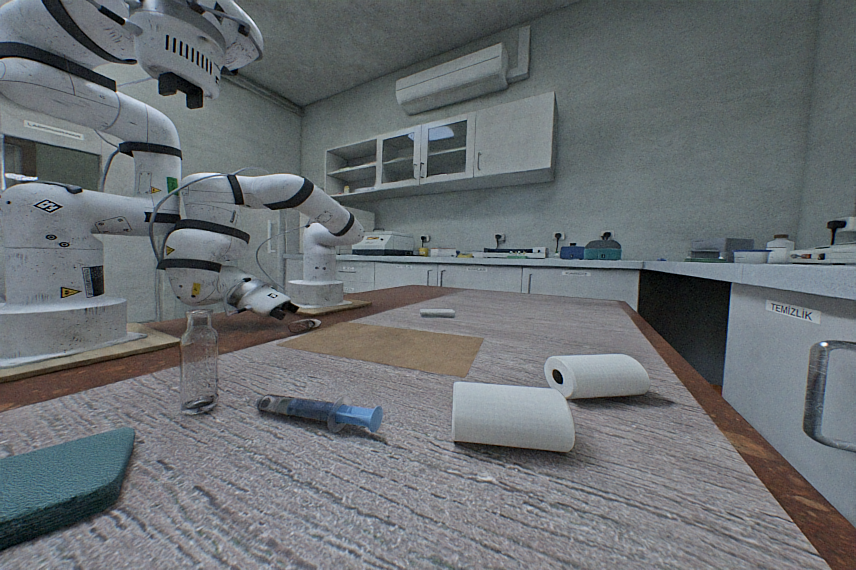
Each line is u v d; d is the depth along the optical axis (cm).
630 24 161.4
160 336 42.7
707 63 145.9
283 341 43.7
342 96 274.5
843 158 110.8
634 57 160.8
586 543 13.5
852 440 27.8
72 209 35.6
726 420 24.3
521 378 31.9
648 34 157.5
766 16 135.3
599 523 14.5
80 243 36.4
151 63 27.0
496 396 20.3
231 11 31.1
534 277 131.3
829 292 27.5
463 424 19.1
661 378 32.6
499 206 201.1
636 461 19.1
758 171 137.8
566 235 180.3
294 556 12.7
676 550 13.2
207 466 17.9
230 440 20.4
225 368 33.1
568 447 18.4
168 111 209.3
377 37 205.8
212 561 12.4
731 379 50.0
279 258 223.3
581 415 24.6
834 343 26.7
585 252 131.3
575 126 176.3
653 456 19.6
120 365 33.5
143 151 44.0
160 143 44.7
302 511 14.9
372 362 35.8
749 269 40.8
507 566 12.4
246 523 14.2
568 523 14.5
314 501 15.5
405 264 167.1
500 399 20.0
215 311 243.3
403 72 238.8
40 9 30.4
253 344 42.2
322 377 31.2
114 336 38.8
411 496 15.9
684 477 17.7
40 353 32.9
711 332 145.2
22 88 32.6
